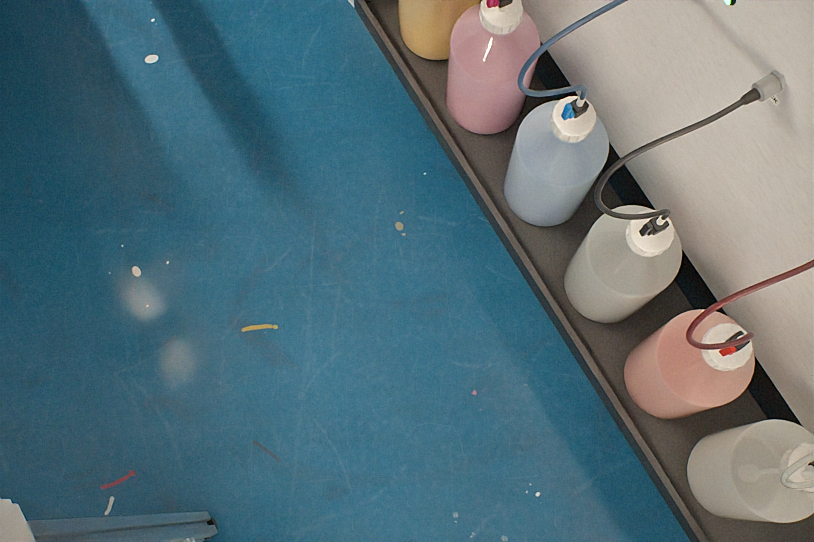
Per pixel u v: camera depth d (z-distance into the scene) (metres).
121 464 1.456
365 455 1.455
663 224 1.012
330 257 1.532
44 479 1.452
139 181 1.567
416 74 1.374
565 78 1.312
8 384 1.488
